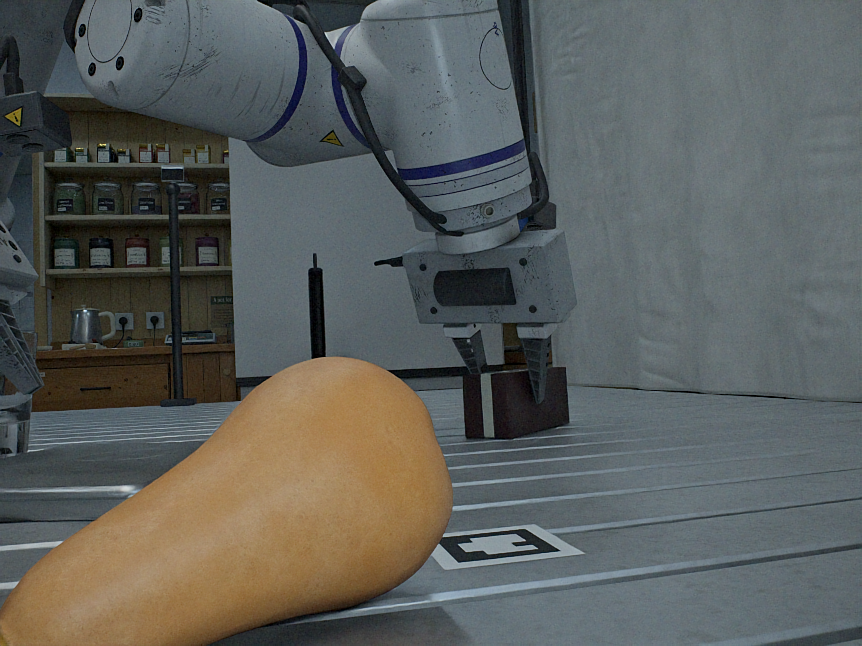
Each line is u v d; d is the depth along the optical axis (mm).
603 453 483
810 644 171
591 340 1381
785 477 363
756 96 913
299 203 2031
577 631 178
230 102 506
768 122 890
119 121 3837
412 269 623
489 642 174
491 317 600
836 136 774
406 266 625
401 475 182
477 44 512
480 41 513
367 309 2052
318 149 602
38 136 447
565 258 578
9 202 1092
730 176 968
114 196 3809
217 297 3898
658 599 198
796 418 633
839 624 174
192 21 458
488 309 598
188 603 153
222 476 168
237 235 1991
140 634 147
